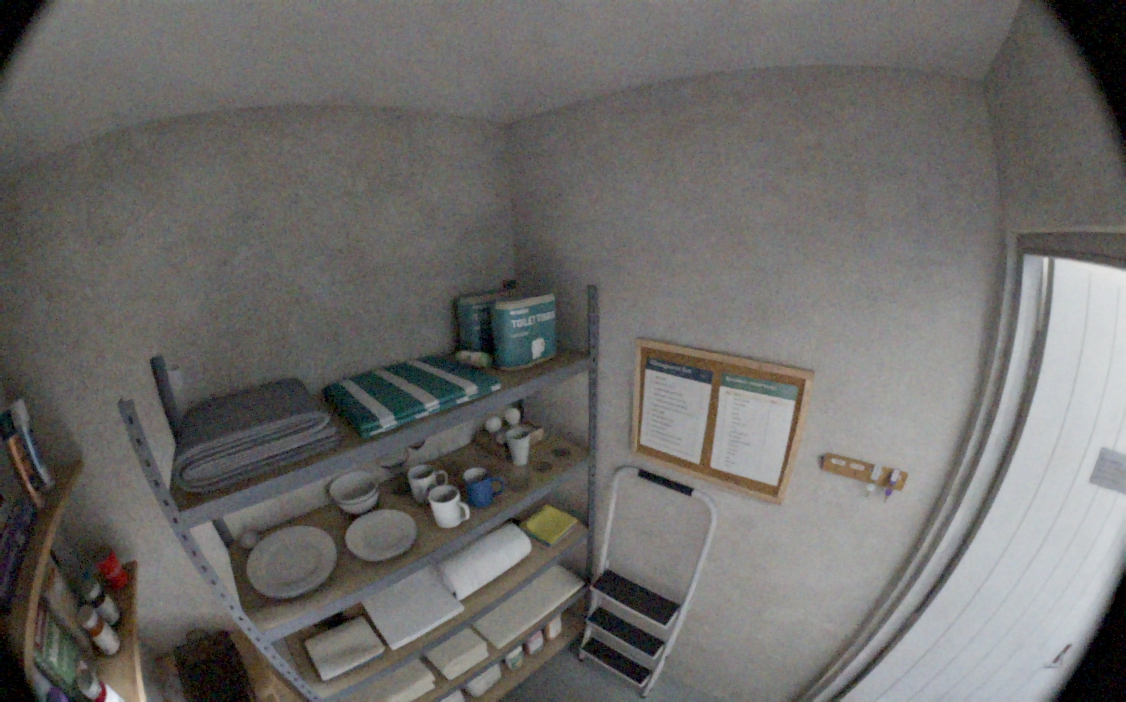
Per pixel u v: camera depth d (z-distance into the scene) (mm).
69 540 342
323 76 635
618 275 1128
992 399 424
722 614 1110
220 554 756
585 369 1193
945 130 401
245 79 511
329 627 892
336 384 941
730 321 922
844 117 572
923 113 427
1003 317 384
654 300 1065
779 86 650
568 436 1452
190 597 656
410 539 878
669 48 649
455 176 1170
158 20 184
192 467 475
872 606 698
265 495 558
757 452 926
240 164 687
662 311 1056
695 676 1259
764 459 914
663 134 902
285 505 923
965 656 324
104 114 293
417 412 813
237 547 770
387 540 880
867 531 721
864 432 715
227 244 717
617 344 1194
